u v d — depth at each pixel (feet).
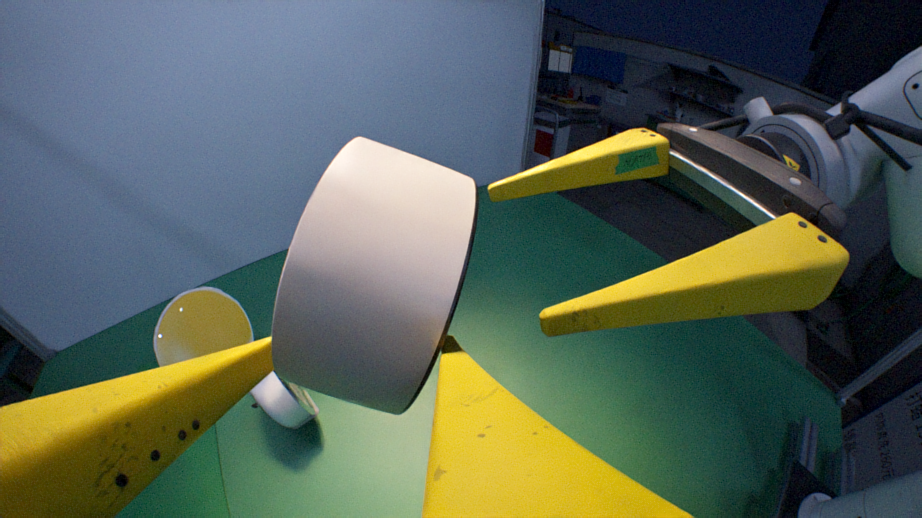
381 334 0.275
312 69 1.677
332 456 1.139
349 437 1.227
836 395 1.098
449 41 2.126
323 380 0.297
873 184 0.269
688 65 8.661
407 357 0.285
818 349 4.325
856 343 4.088
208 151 1.515
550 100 8.740
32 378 2.519
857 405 2.916
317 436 1.205
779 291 0.216
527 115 3.076
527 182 0.543
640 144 0.514
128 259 1.382
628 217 8.814
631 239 2.636
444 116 2.552
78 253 1.064
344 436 1.227
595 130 9.940
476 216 0.324
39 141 0.648
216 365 0.219
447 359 0.272
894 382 2.291
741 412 1.213
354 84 1.930
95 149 0.931
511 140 3.180
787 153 0.306
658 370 1.533
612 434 1.253
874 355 3.191
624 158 0.522
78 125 0.792
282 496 0.936
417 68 2.135
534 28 2.456
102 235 1.170
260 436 1.141
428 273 0.284
